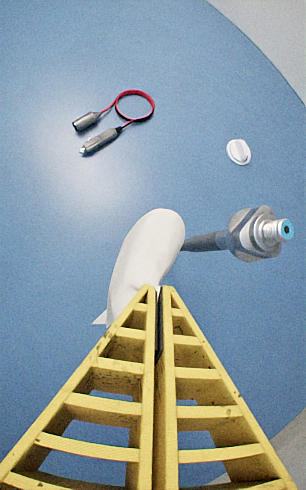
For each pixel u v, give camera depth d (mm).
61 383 349
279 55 461
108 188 389
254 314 426
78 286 369
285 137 477
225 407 51
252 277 429
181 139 421
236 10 444
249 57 484
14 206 356
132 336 68
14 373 333
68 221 373
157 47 431
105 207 386
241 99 460
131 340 69
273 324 434
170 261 117
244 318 421
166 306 82
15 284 348
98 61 402
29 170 364
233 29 489
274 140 468
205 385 63
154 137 411
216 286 414
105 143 393
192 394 69
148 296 85
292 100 498
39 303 354
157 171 407
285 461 390
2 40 360
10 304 344
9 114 361
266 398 422
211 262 415
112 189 390
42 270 359
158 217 127
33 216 362
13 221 354
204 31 465
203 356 69
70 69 389
